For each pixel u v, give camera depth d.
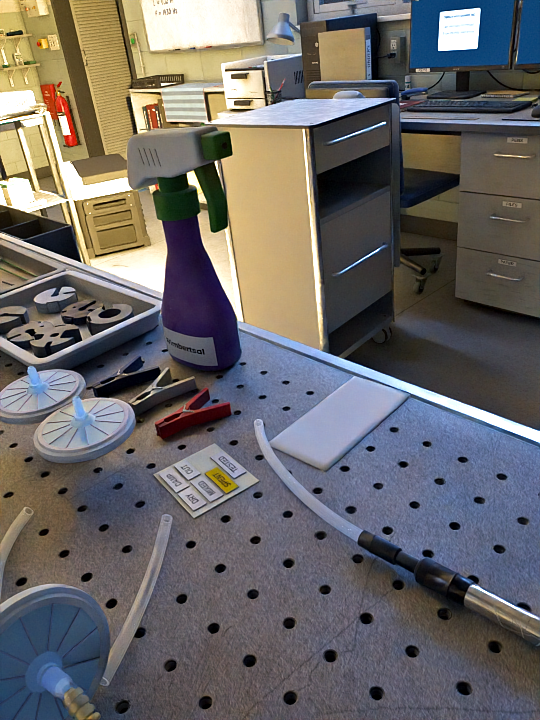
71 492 0.382
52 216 4.665
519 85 2.692
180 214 0.442
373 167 2.076
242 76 3.230
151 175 0.440
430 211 3.286
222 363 0.488
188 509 0.355
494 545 0.309
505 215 2.223
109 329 0.535
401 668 0.257
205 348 0.480
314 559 0.314
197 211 0.450
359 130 1.856
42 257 0.737
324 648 0.269
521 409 1.898
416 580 0.289
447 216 3.224
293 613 0.287
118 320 0.555
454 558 0.304
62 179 2.827
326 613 0.285
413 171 2.760
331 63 2.681
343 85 2.342
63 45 5.205
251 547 0.326
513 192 2.166
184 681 0.263
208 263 0.470
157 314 0.561
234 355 0.494
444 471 0.361
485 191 2.240
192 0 3.879
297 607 0.290
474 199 2.285
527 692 0.243
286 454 0.391
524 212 2.167
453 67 2.692
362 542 0.309
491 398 1.967
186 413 0.427
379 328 2.254
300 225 1.854
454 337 2.341
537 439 0.395
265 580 0.306
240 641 0.277
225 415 0.435
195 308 0.469
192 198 0.443
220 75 4.003
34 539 0.349
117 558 0.329
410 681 0.252
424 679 0.252
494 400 1.955
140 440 0.422
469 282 2.450
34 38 5.510
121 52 5.744
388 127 1.973
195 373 0.495
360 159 2.095
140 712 0.253
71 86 5.395
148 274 3.320
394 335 2.408
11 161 5.799
